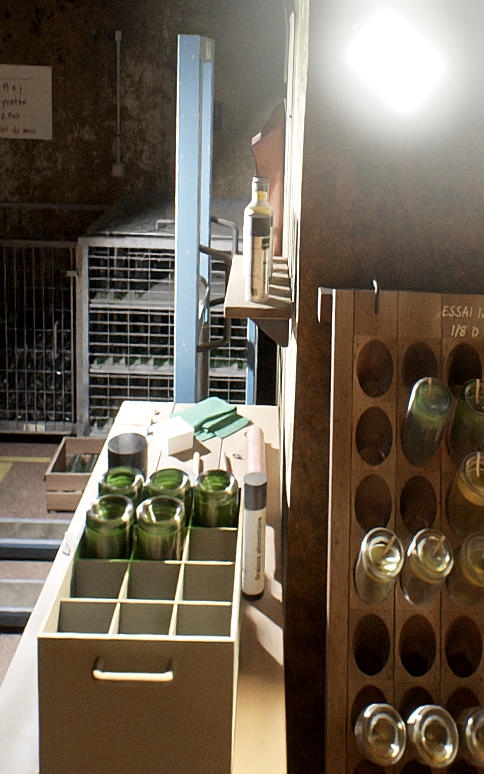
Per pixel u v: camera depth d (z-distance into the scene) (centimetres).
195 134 246.0
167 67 472.7
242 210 440.5
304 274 180.1
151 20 468.5
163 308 377.4
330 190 177.0
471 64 173.1
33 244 380.4
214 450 215.4
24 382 397.0
